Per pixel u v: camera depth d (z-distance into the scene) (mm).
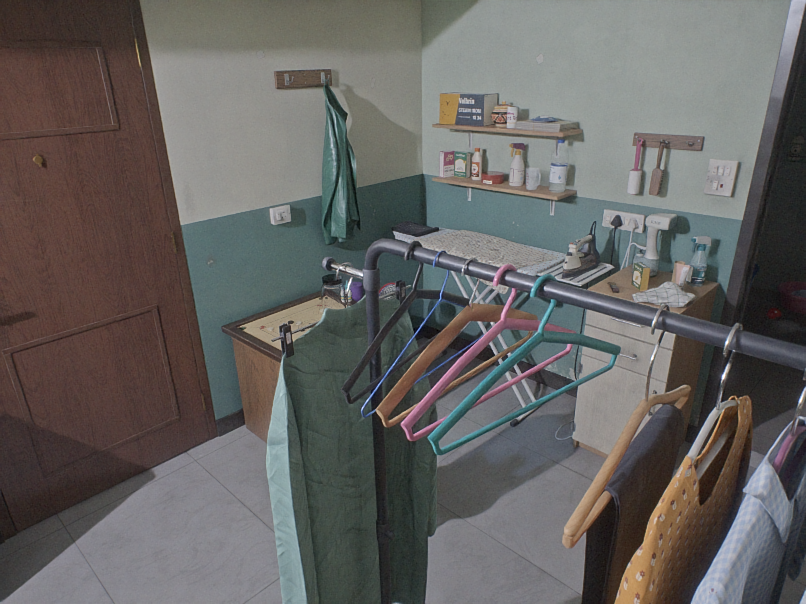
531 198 3121
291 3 2683
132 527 2444
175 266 2610
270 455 1147
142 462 2751
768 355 607
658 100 2521
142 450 2734
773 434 2934
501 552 2271
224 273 2802
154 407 2720
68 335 2354
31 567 2263
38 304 2249
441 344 866
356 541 1315
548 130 2739
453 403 3267
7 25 1958
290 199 2964
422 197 3686
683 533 661
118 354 2529
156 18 2286
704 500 861
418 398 1281
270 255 2966
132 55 2256
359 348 1192
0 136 2020
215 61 2498
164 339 2665
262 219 2875
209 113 2539
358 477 1255
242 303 2921
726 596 531
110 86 2226
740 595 555
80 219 2276
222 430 3025
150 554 2306
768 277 4690
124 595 2131
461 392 3373
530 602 2060
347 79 3024
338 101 2911
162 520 2477
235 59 2560
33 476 2407
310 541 1164
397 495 1485
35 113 2079
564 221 3021
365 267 1042
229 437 3019
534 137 2999
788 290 4499
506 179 3198
